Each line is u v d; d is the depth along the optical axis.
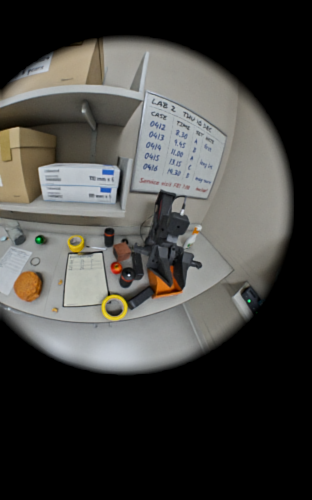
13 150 0.176
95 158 0.487
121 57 0.218
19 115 0.173
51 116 0.256
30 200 0.269
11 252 0.391
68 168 0.267
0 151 0.160
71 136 0.407
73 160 0.469
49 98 0.140
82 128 0.399
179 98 0.365
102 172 0.295
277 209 0.238
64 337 0.431
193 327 0.576
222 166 0.626
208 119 0.432
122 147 0.482
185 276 0.127
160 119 0.418
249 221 0.435
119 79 0.294
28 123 0.267
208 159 0.568
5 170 0.192
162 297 0.376
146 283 0.448
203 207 0.808
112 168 0.318
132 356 0.372
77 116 0.294
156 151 0.505
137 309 0.325
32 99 0.121
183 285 0.114
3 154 0.166
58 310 0.255
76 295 0.337
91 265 0.499
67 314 0.253
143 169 0.546
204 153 0.542
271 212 0.278
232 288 0.428
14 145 0.168
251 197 0.427
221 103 0.362
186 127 0.449
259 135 0.283
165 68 0.262
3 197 0.227
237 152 0.497
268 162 0.272
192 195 0.697
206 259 0.594
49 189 0.286
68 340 0.417
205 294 0.653
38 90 0.109
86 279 0.420
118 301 0.347
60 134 0.389
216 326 0.373
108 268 0.506
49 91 0.120
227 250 0.581
